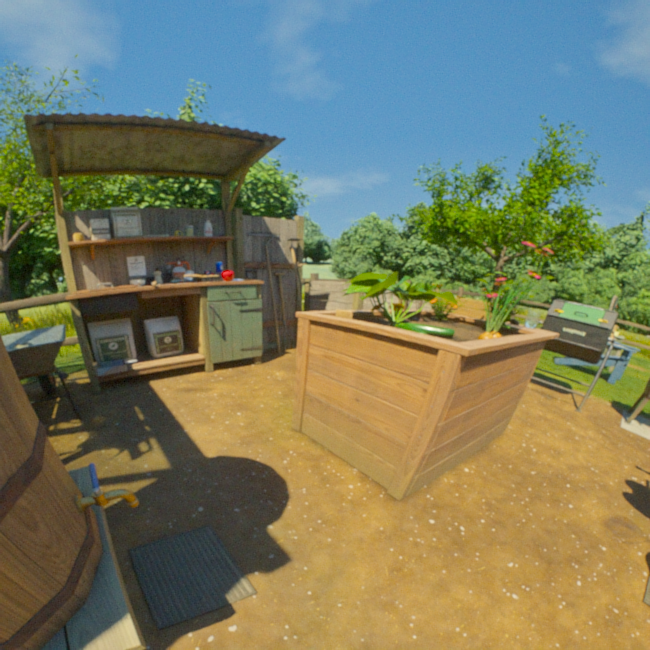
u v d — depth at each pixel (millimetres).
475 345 728
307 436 1559
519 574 677
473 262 30339
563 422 1565
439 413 823
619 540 667
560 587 589
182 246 2348
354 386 1148
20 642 295
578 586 569
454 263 33462
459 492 1080
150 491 1184
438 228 8559
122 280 2296
